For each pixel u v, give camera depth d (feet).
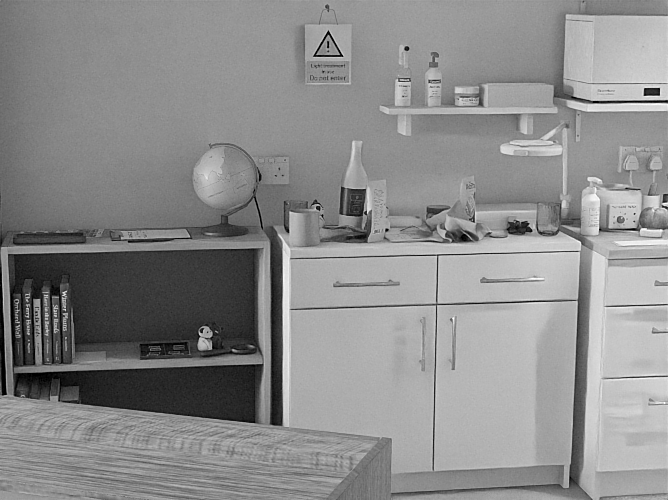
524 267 13.698
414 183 14.828
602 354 13.615
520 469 14.315
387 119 14.644
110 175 14.263
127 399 14.652
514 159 14.966
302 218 13.322
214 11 14.124
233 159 13.759
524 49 14.752
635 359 13.661
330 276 13.378
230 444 8.754
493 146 14.898
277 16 14.242
